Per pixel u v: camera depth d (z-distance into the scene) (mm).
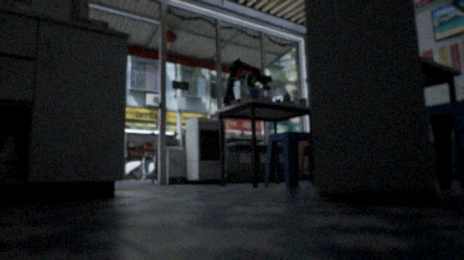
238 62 2851
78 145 1516
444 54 3932
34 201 1456
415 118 1019
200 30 5520
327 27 1209
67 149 1488
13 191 1417
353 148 1107
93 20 1949
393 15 1087
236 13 4779
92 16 4844
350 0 1170
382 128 1066
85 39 1600
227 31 5660
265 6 4705
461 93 3754
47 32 1509
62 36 1543
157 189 2604
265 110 2962
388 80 1073
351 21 1160
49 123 1462
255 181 2517
